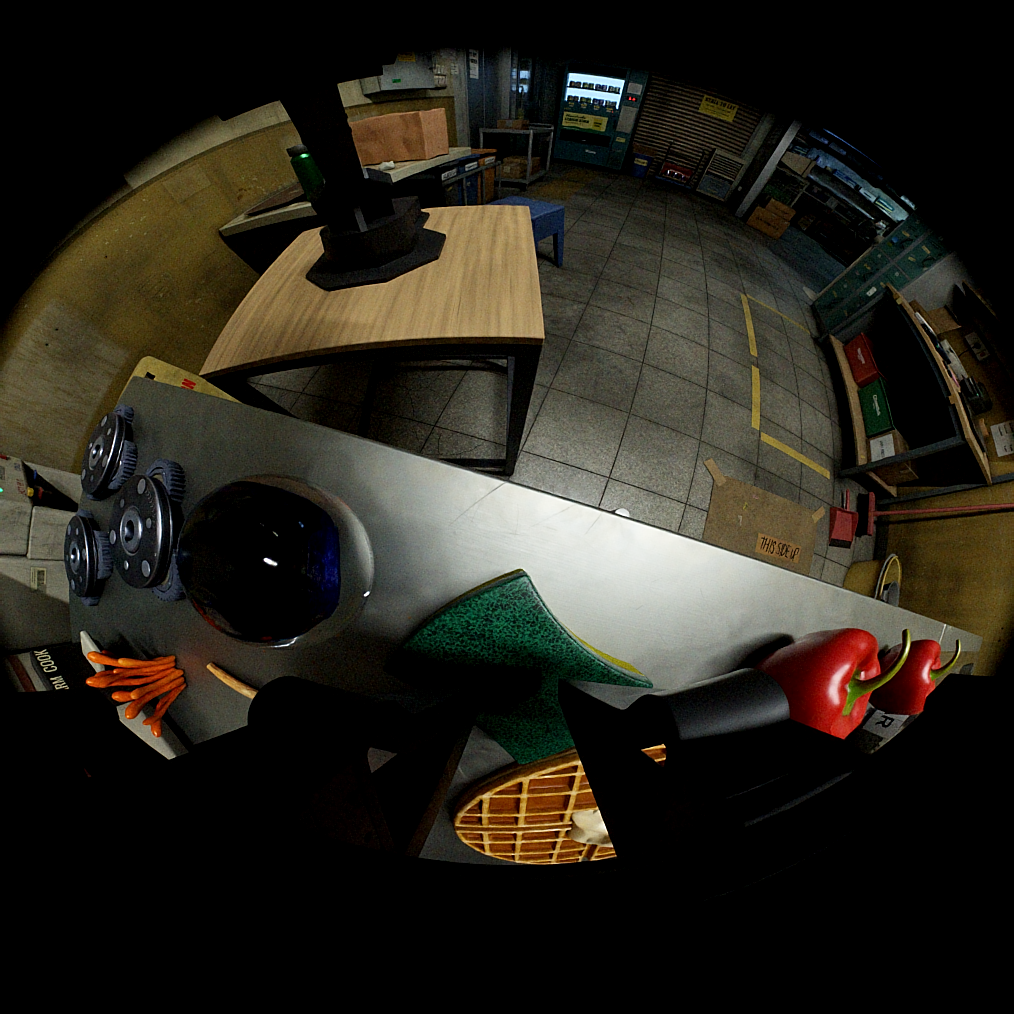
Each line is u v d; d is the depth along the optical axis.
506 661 0.100
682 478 1.024
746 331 1.200
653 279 1.247
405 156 0.470
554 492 1.006
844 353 1.066
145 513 0.110
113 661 0.069
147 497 0.112
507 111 0.747
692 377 1.112
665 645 0.127
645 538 0.137
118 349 0.409
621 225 1.395
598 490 1.010
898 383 0.859
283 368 0.325
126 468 0.131
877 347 0.867
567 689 0.079
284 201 0.438
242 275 0.708
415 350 0.321
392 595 0.130
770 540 0.979
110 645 0.106
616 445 1.042
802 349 1.211
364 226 0.236
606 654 0.124
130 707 0.053
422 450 1.027
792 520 0.996
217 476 0.139
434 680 0.098
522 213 0.365
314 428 0.145
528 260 0.327
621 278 1.234
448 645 0.101
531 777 0.096
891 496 0.931
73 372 0.279
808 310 1.329
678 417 1.071
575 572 0.134
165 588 0.113
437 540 0.136
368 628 0.127
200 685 0.111
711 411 1.082
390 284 0.314
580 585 0.133
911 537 0.724
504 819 0.090
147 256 0.285
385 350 0.316
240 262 0.649
